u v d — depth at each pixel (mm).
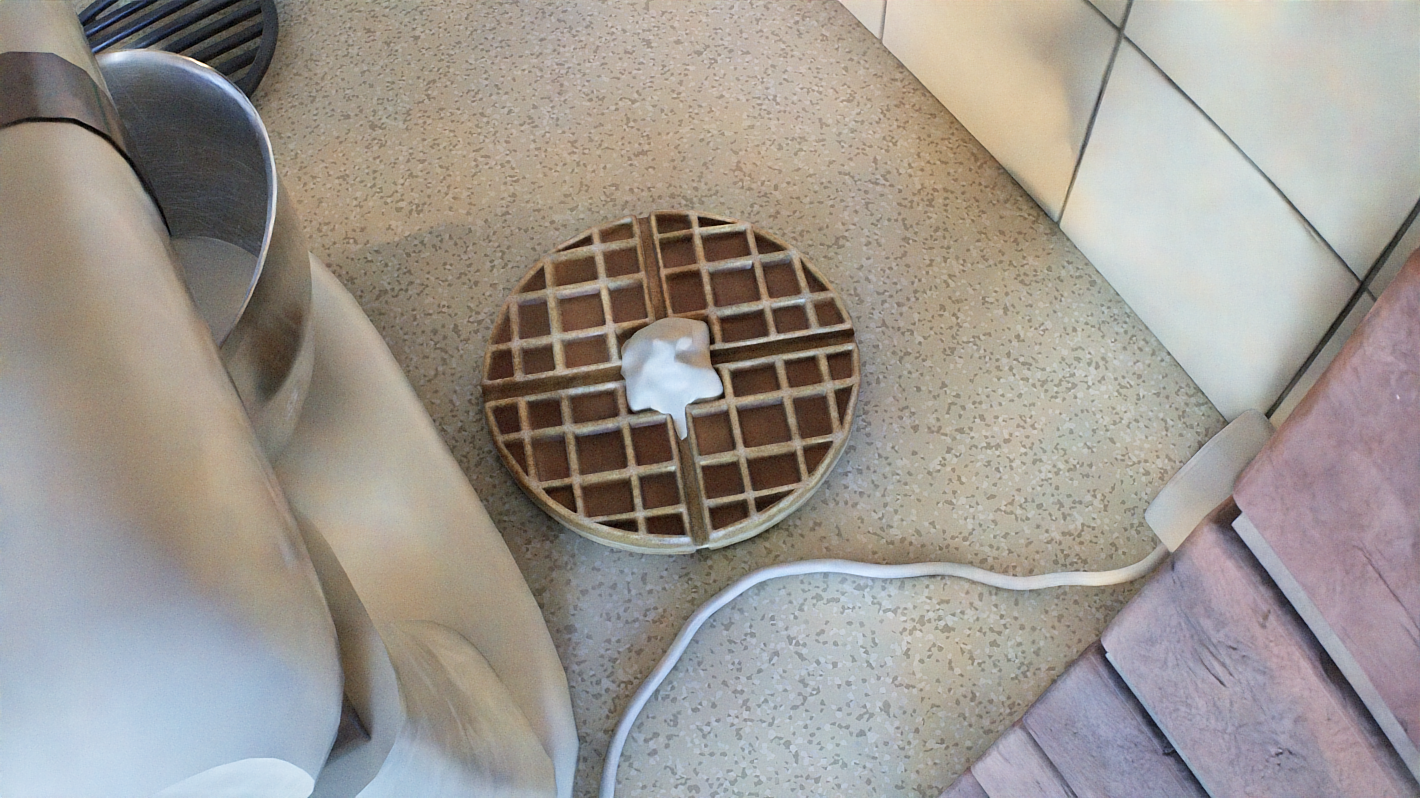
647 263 623
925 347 609
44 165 274
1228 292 531
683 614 553
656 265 622
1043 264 629
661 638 548
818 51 697
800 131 671
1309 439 142
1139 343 607
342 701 302
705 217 627
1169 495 378
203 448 252
